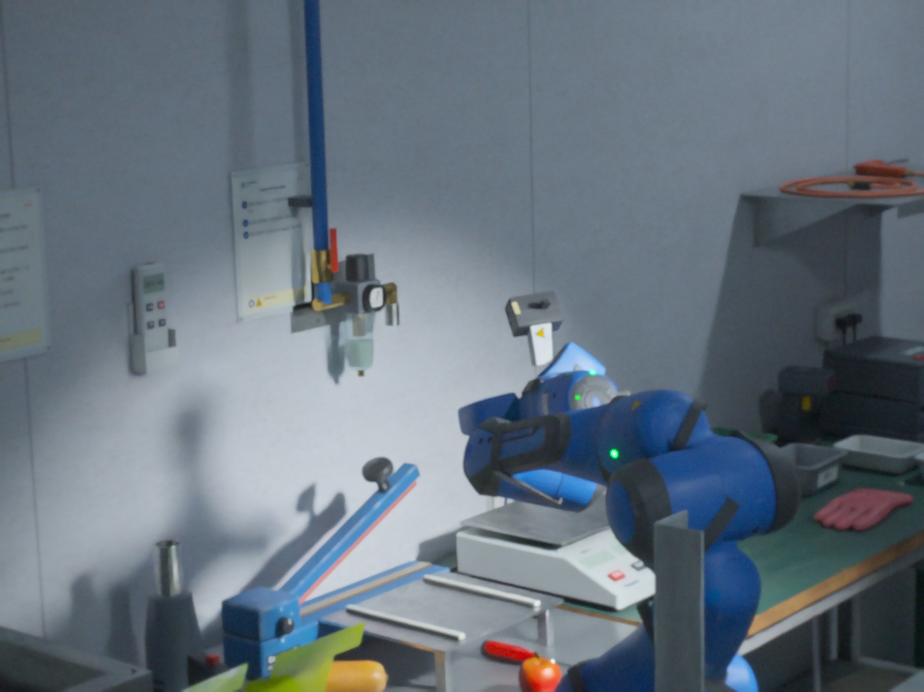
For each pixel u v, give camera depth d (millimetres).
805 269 4415
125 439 2942
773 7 4200
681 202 4009
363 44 3247
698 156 4039
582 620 3183
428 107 3386
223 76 3018
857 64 4499
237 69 3038
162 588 2831
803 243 4397
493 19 3495
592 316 3815
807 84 4339
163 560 2822
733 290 4194
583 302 3788
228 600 2964
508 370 3631
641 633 2307
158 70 2918
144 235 2930
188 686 2842
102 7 2826
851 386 4238
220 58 3009
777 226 4206
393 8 3293
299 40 3134
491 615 3004
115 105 2863
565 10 3651
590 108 3741
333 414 3284
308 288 3201
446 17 3398
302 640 2992
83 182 2832
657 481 2166
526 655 2985
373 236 3314
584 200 3756
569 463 2389
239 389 3112
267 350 3150
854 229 4567
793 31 4272
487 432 2546
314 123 3091
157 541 3012
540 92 3619
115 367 2913
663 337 4009
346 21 3211
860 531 3609
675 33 3931
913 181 4285
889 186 4153
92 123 2834
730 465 2197
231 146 3045
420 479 3472
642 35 3845
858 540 3557
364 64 3254
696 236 4064
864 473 3990
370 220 3304
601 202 3799
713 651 2231
